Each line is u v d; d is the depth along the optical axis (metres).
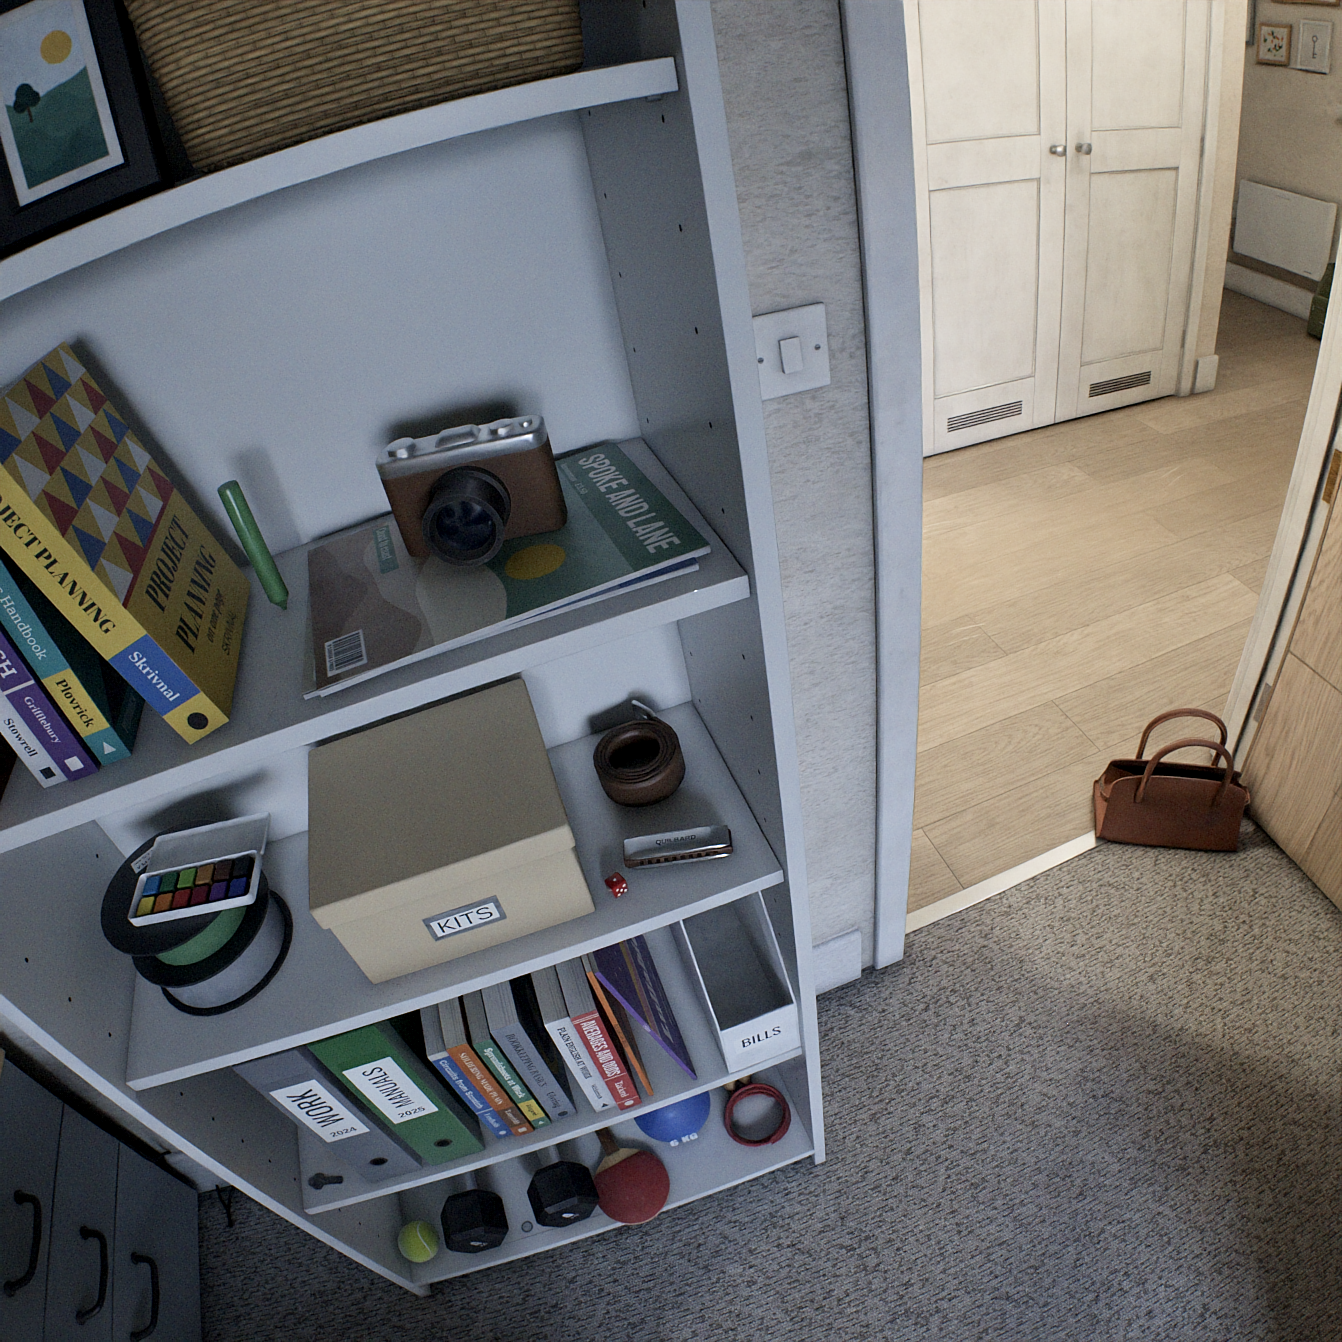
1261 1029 1.307
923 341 2.676
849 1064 1.427
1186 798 1.588
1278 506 2.477
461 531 0.598
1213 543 2.375
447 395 0.695
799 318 0.782
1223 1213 1.097
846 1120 1.351
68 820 0.515
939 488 2.802
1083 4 2.093
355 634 0.585
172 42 0.320
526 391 0.716
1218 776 1.612
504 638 0.569
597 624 0.567
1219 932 1.468
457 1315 1.175
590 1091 0.964
